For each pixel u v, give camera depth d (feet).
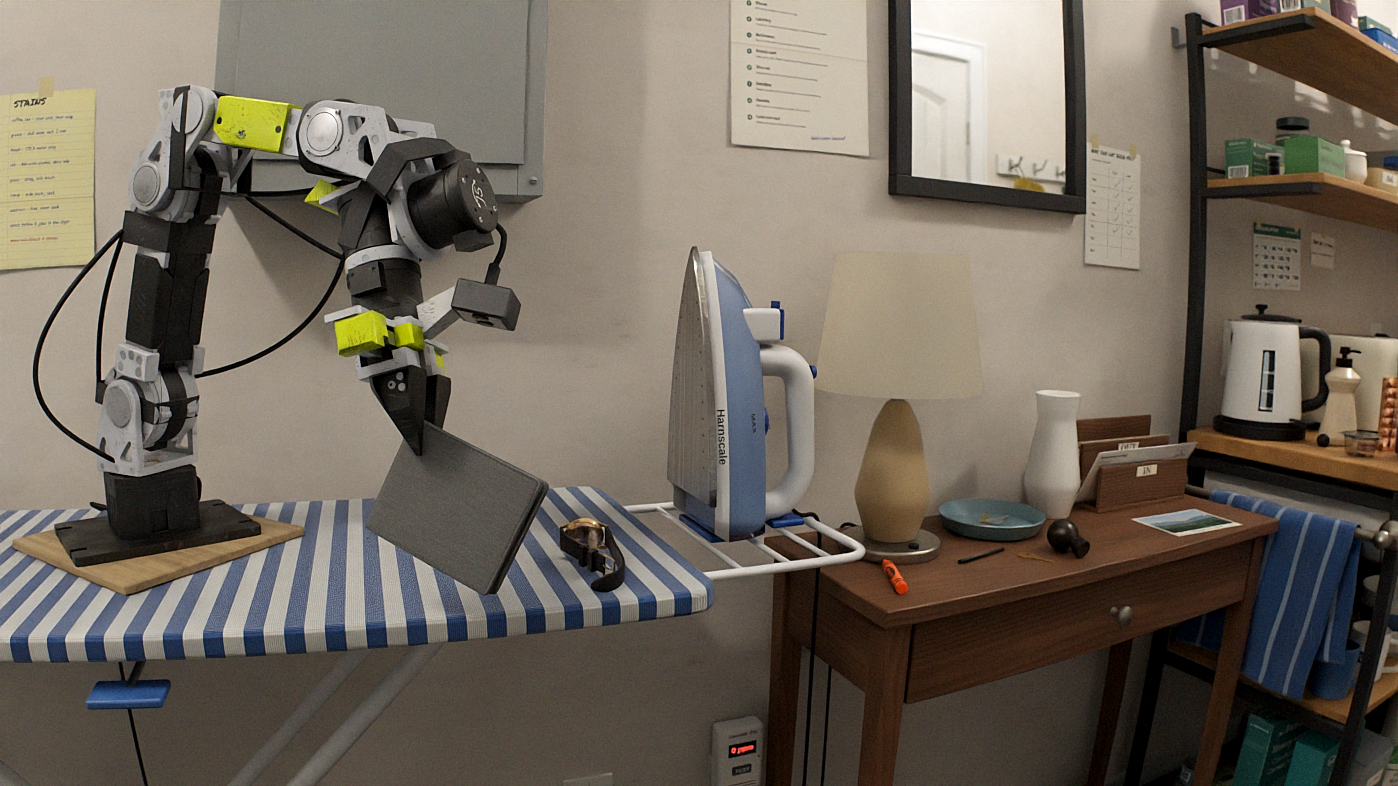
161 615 1.815
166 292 2.145
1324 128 5.372
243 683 3.057
